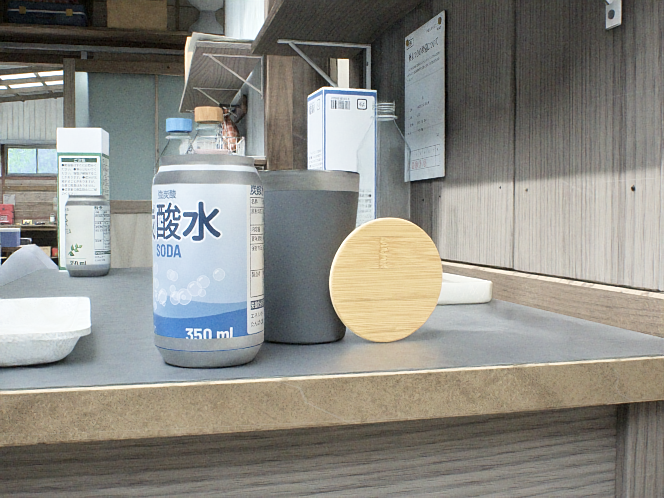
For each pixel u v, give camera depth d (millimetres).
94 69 5087
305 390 401
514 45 757
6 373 400
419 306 511
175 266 409
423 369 420
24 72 8323
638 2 557
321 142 906
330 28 1132
